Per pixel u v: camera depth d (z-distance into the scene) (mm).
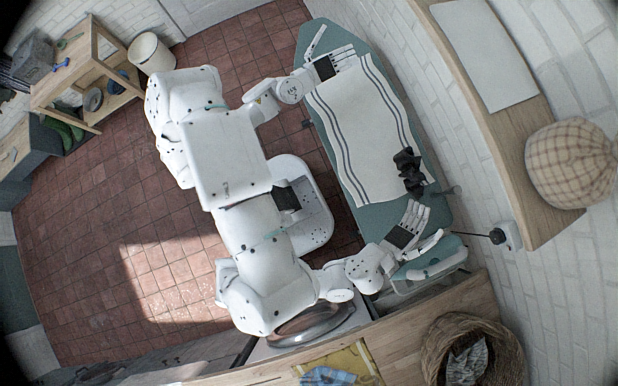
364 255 797
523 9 402
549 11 345
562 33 345
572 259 526
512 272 843
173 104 504
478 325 779
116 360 1864
